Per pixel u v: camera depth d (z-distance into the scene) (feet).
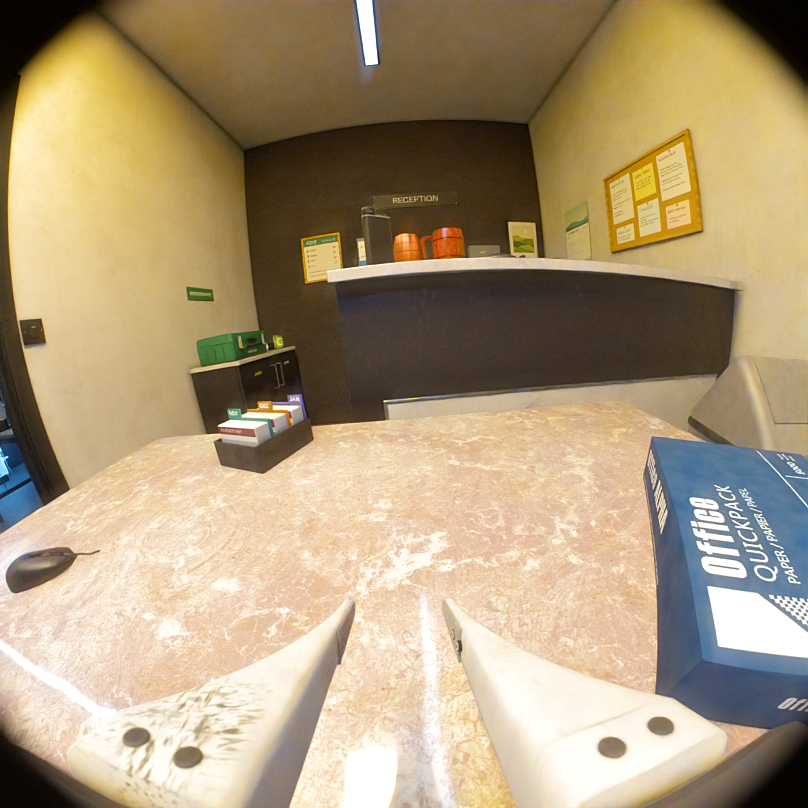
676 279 2.155
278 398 6.410
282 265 7.262
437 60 3.844
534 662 0.179
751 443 1.436
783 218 1.437
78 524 0.960
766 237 1.711
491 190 6.749
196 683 0.435
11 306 1.493
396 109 5.520
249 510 1.148
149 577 0.732
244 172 6.312
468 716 0.398
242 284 6.794
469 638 0.248
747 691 0.201
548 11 2.327
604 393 2.613
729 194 1.969
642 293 2.330
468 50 3.530
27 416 1.746
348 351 2.473
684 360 2.542
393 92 4.847
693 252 2.818
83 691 0.320
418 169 6.552
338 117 5.581
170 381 4.250
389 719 0.405
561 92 4.206
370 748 0.349
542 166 6.115
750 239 1.919
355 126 6.068
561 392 2.601
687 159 2.319
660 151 2.684
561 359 2.531
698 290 2.297
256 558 0.869
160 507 1.157
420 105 5.406
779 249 1.604
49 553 0.657
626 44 2.155
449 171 6.577
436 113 5.765
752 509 0.489
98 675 0.373
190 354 4.816
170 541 0.925
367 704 0.436
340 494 1.246
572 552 0.776
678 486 0.672
